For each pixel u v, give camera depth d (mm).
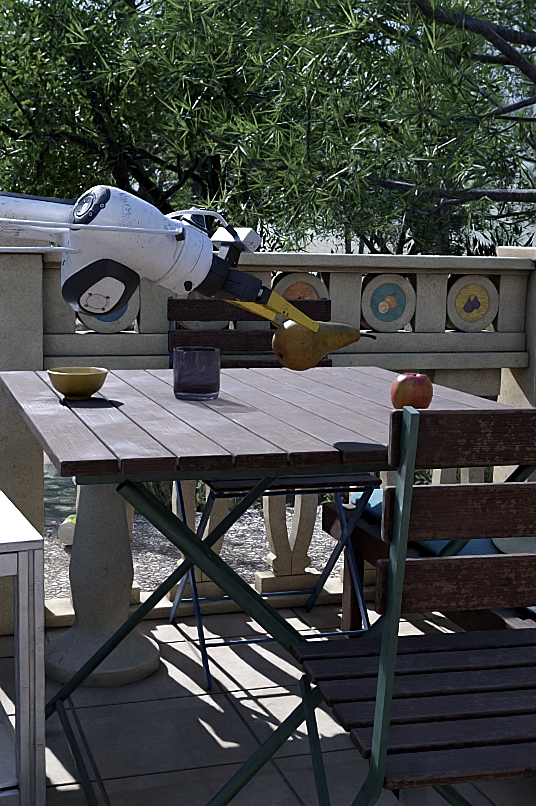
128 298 1513
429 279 3137
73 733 2148
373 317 3102
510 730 1276
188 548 1523
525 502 1118
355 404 1916
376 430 1660
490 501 1109
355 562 2791
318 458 1489
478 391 3244
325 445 1531
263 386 2117
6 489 2796
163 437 1561
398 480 1072
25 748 1770
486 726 1285
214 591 3085
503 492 1111
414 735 1257
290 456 1477
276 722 2385
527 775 1190
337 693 1368
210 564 1537
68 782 2103
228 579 1550
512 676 1435
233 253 1555
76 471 1391
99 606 2591
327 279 3061
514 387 3318
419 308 3141
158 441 1543
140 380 2162
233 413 1787
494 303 3211
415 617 3070
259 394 2010
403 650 1521
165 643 2829
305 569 3213
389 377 2300
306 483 2538
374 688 1386
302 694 1489
